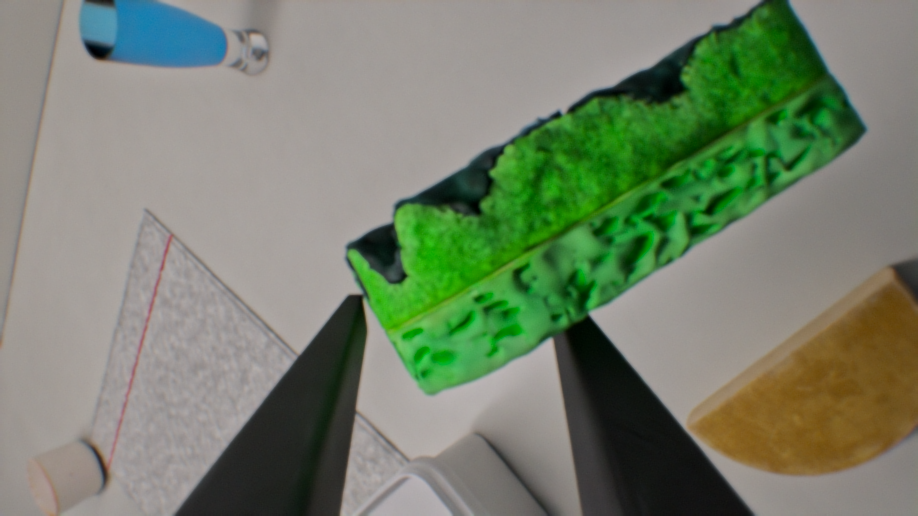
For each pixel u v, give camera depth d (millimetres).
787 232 328
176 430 669
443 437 475
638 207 93
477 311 89
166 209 626
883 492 321
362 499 528
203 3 551
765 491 353
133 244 668
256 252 561
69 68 688
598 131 93
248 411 595
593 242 91
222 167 569
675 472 99
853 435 301
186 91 581
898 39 290
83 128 690
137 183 647
